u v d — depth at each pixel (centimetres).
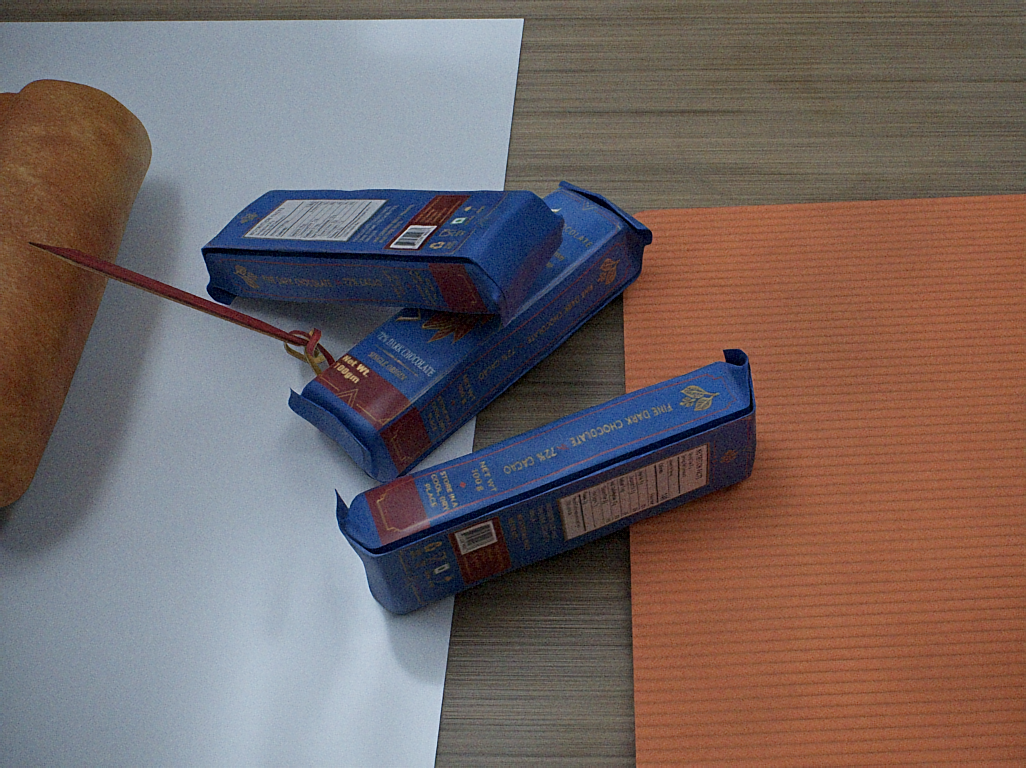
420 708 34.4
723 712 33.9
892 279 42.3
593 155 46.4
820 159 46.0
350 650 35.5
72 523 38.0
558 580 36.6
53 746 34.1
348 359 38.3
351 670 35.1
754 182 45.4
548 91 48.4
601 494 34.9
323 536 37.5
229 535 37.6
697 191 45.2
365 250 37.7
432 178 45.8
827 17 50.5
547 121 47.5
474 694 34.7
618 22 50.6
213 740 34.1
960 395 39.5
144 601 36.5
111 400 40.5
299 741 34.0
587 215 41.0
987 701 33.9
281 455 39.2
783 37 49.9
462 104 48.0
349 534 33.2
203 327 42.1
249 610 36.2
